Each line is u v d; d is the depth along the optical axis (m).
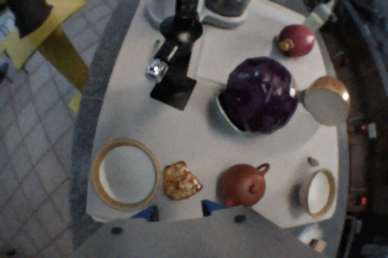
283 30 0.369
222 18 0.372
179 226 0.077
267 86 0.232
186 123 0.350
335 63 1.225
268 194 0.339
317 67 0.445
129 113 0.340
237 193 0.266
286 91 0.230
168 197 0.316
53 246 0.902
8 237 0.776
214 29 0.413
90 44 1.315
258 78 0.236
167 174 0.306
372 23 0.783
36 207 0.956
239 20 0.380
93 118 0.335
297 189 0.349
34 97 1.145
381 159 0.688
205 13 0.370
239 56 0.402
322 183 0.329
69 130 1.142
